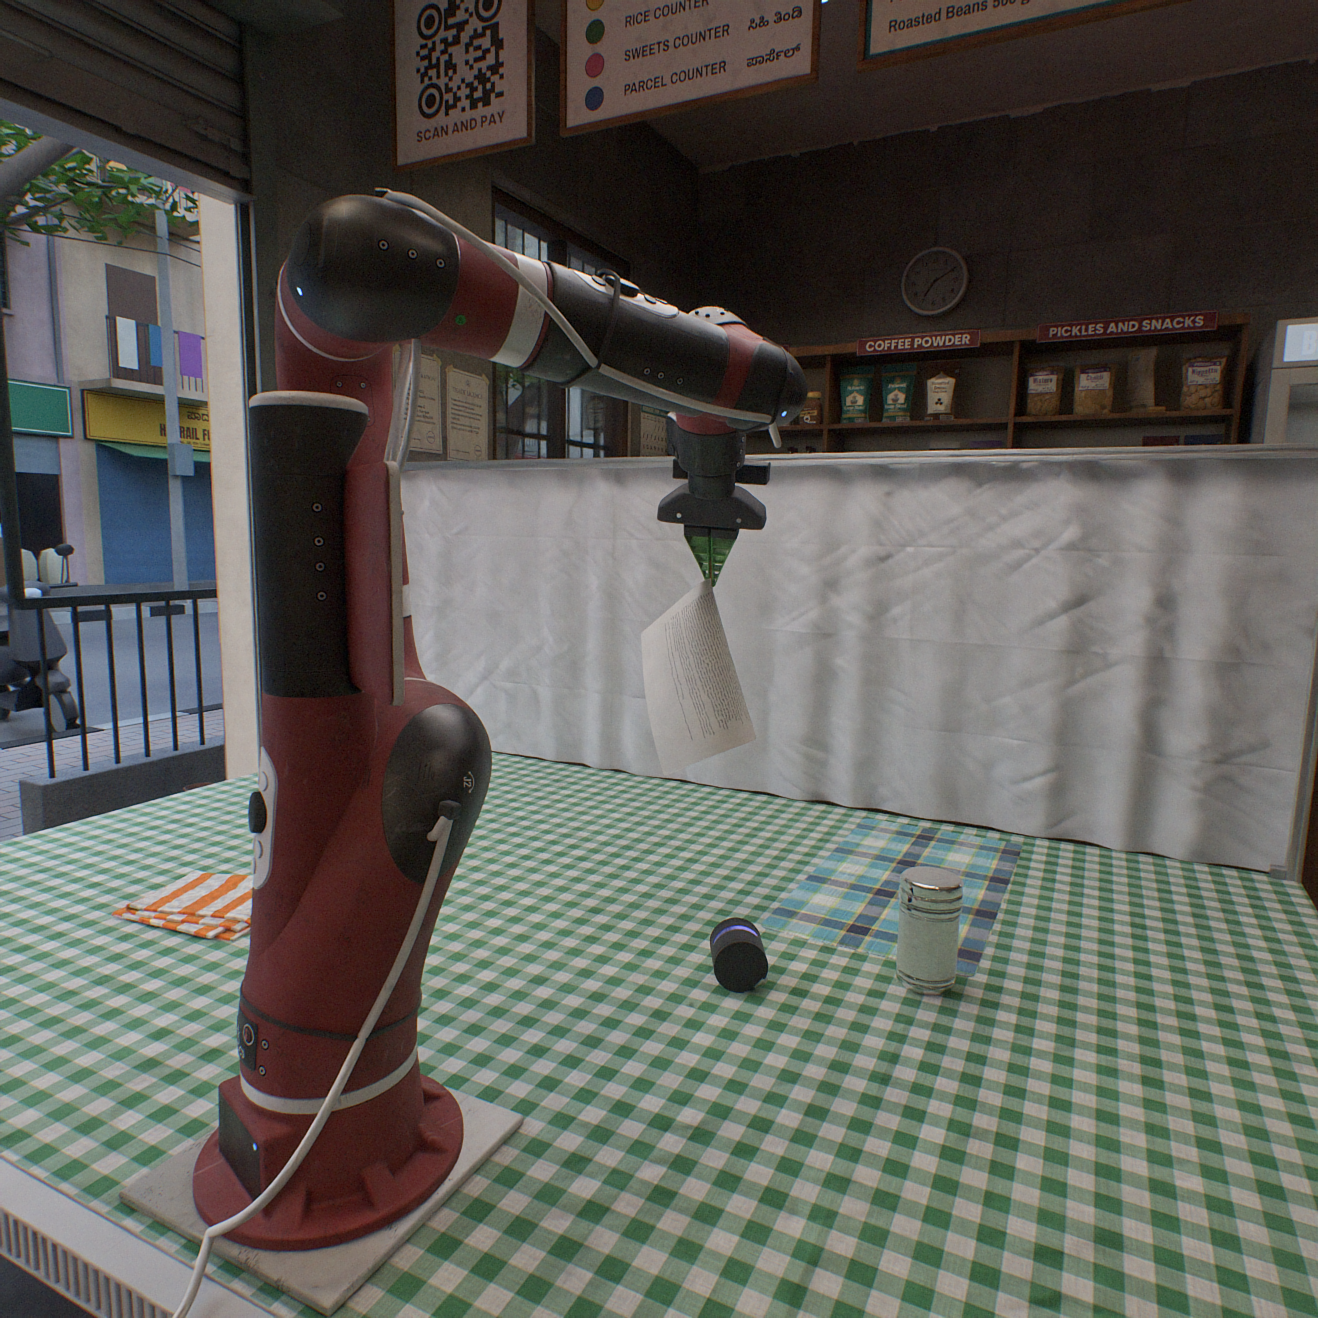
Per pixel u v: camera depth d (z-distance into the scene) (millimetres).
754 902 1277
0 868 1344
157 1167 716
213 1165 706
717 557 1162
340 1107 668
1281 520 1379
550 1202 700
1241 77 3323
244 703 2366
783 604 1758
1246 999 1034
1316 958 1140
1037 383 3556
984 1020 977
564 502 1950
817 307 4147
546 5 3015
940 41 1706
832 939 1162
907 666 1665
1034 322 3737
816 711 1748
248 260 2196
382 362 836
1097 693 1530
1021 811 1594
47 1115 789
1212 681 1436
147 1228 665
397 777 673
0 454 2992
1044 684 1552
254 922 673
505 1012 973
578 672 1996
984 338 3543
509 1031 936
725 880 1356
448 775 683
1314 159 3252
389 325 684
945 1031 954
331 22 2367
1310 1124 813
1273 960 1132
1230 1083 872
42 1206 689
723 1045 919
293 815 651
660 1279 630
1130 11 1562
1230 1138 791
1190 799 1468
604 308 747
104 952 1089
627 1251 653
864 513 1660
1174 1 1531
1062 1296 622
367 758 680
